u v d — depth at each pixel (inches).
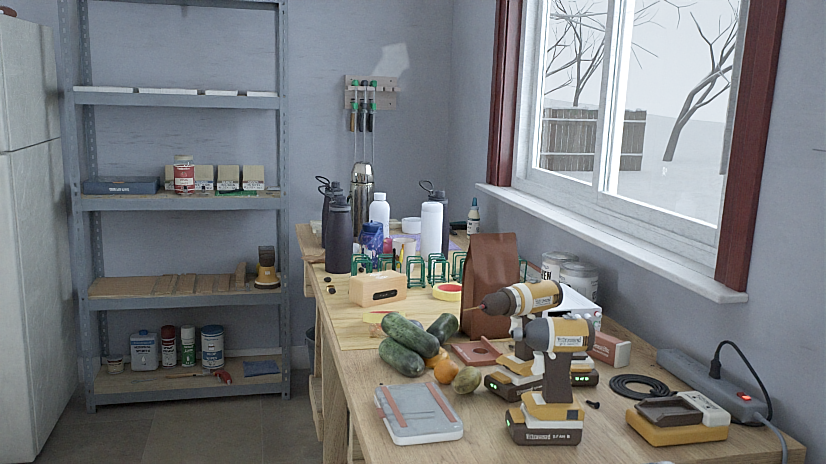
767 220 52.67
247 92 114.52
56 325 113.05
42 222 106.40
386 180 136.51
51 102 112.28
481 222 118.27
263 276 123.75
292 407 123.54
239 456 106.83
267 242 133.69
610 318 73.09
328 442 100.49
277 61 126.71
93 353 130.56
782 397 51.47
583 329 45.28
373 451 44.98
